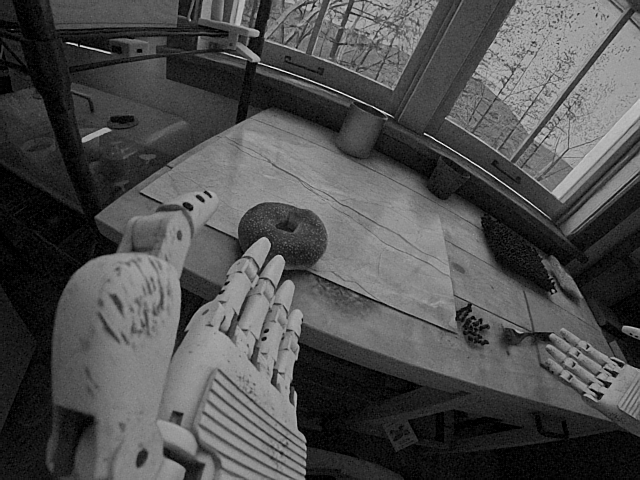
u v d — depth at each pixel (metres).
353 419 0.586
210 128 0.693
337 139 0.520
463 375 0.243
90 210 0.241
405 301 0.287
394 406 0.455
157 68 0.583
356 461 0.506
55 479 0.416
